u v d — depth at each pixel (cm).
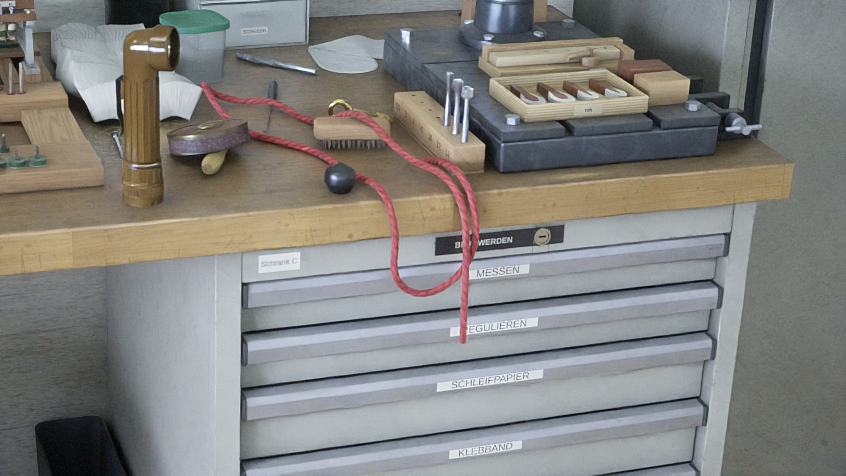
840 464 285.6
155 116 197.1
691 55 255.5
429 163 215.9
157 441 247.9
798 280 268.0
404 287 207.4
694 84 241.7
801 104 255.8
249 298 207.1
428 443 224.8
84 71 227.8
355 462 221.2
